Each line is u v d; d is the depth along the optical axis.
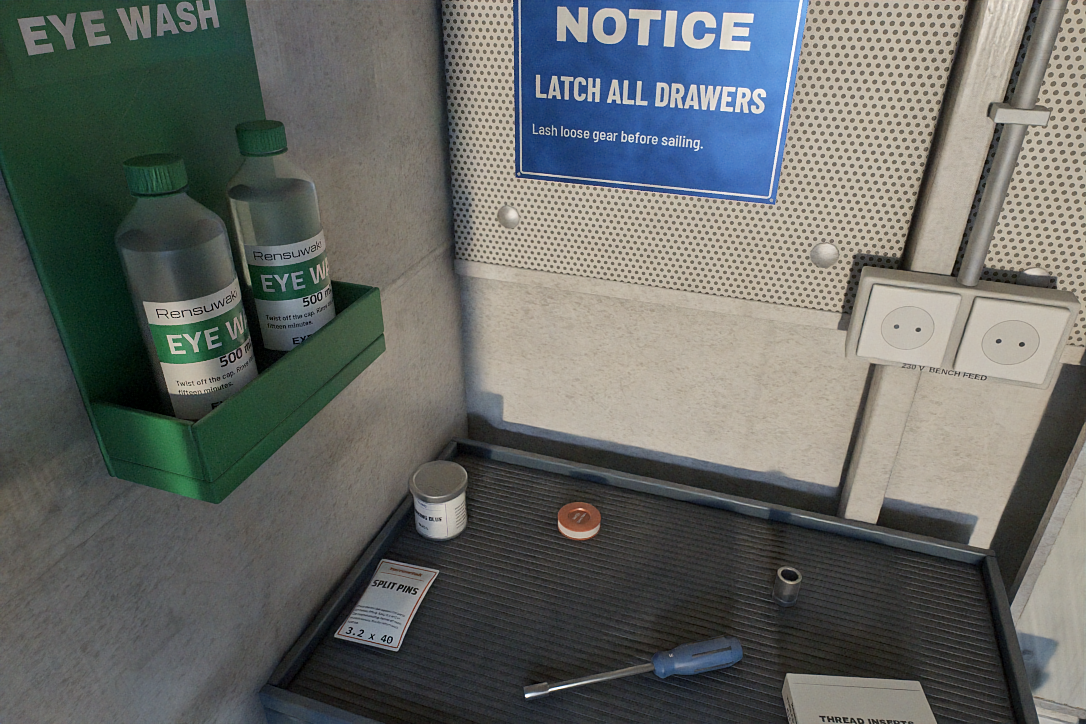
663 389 1.043
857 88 0.764
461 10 0.856
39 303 0.457
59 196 0.452
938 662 0.791
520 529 0.964
